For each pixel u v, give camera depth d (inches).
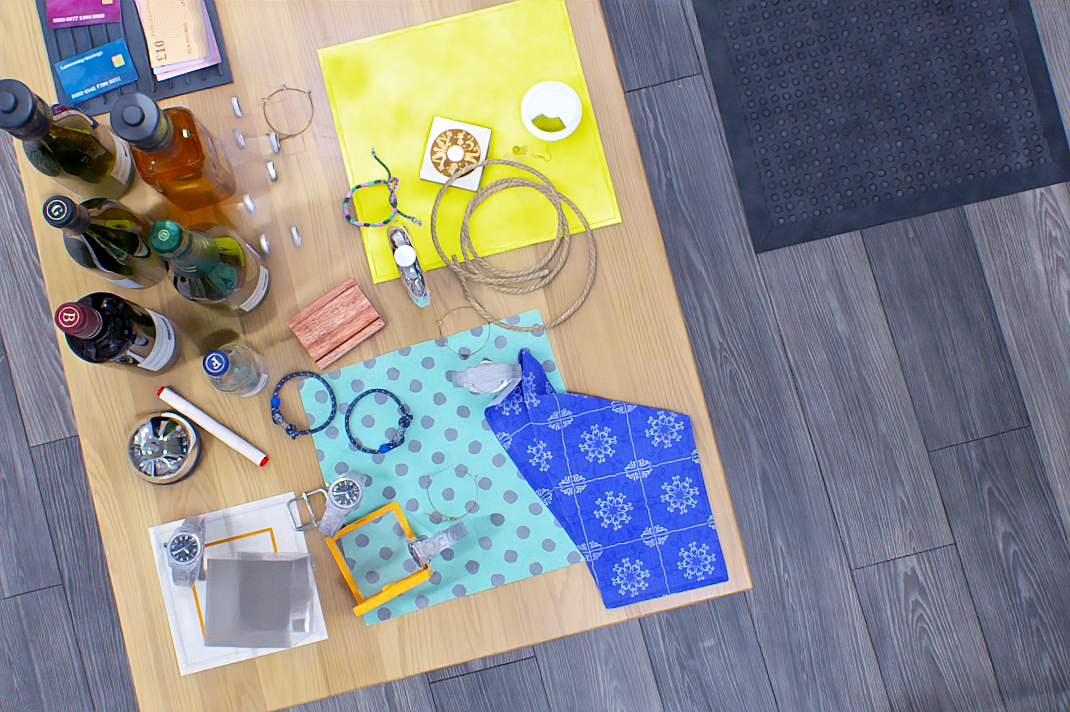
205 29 67.98
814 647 101.31
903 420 102.80
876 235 104.04
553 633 65.69
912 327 103.42
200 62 67.72
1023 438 102.68
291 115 67.92
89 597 101.60
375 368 66.78
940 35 105.02
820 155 104.19
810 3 105.24
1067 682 101.09
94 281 67.18
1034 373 103.12
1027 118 104.45
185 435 65.12
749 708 100.91
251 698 65.41
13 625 101.42
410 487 66.26
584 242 67.37
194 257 57.29
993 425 102.77
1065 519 102.15
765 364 103.16
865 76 104.73
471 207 67.09
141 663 65.55
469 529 66.09
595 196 67.49
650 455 66.35
